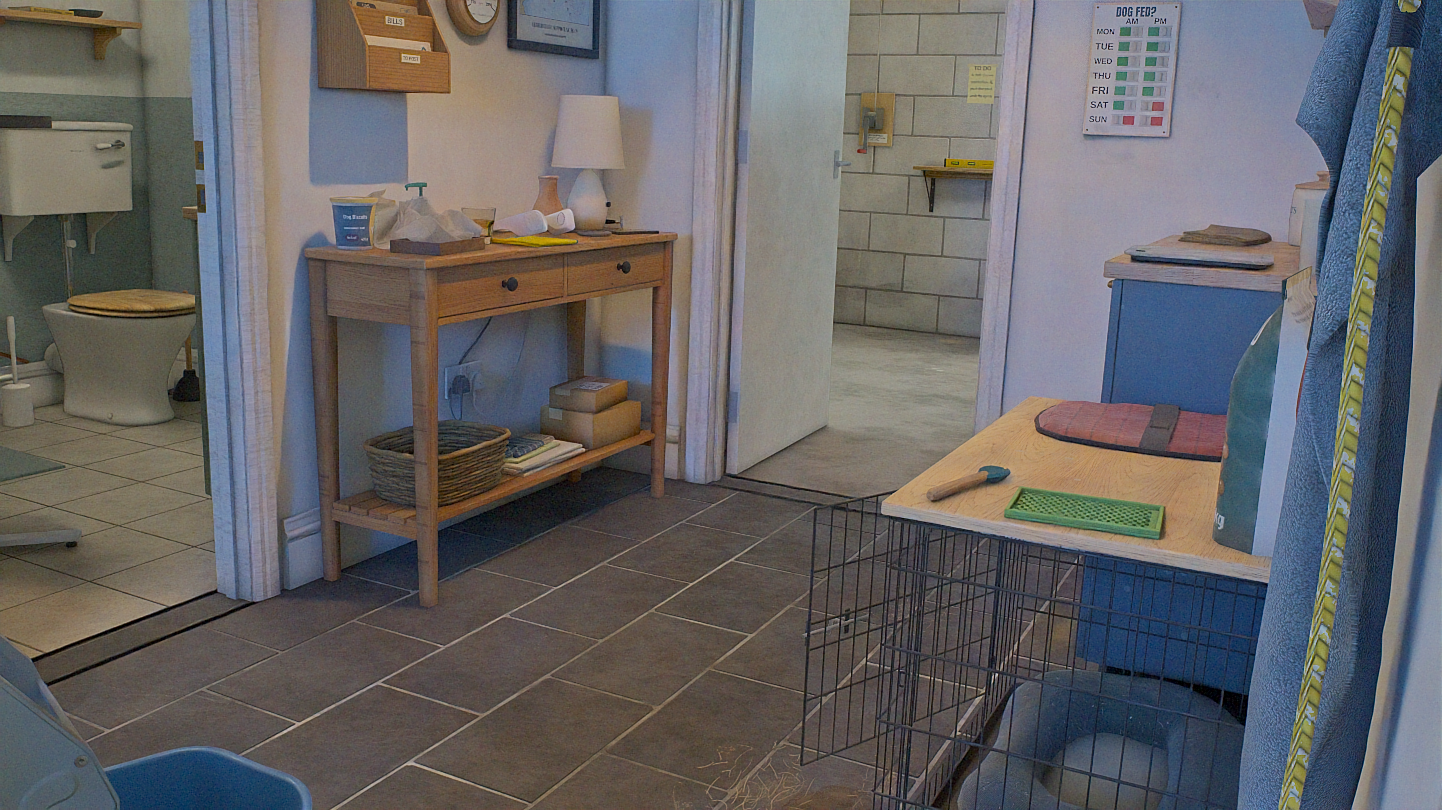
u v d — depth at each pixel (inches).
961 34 263.44
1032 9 123.07
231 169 100.86
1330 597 28.06
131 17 184.28
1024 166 126.77
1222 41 115.89
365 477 120.06
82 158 171.65
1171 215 120.77
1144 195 121.66
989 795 70.44
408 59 109.49
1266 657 33.56
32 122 107.25
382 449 116.49
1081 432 76.72
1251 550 56.22
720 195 144.82
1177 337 86.73
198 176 102.78
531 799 78.24
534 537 129.30
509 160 134.02
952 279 273.65
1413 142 30.49
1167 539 58.13
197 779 51.43
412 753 83.43
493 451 116.96
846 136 279.68
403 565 119.40
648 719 89.78
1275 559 33.44
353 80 106.01
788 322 164.39
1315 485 32.17
